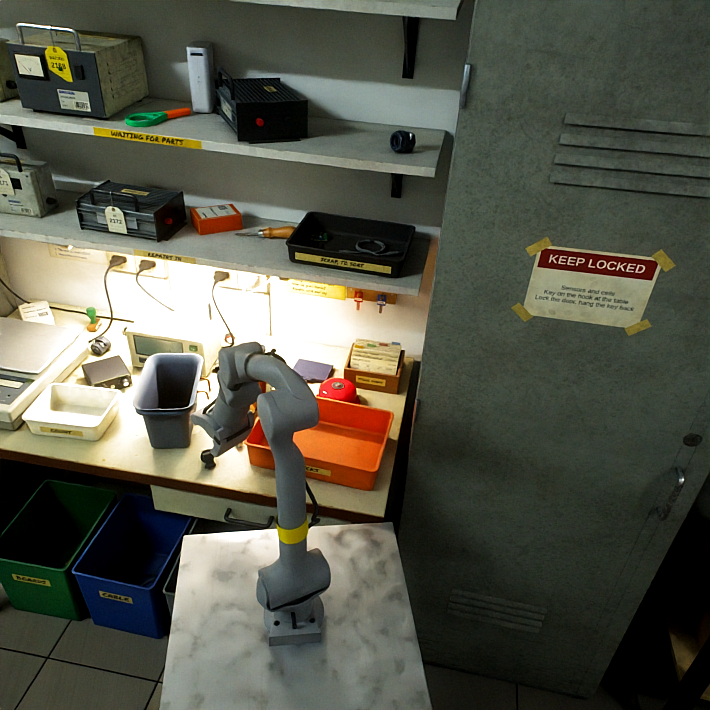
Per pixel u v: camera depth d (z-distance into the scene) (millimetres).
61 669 1840
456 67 1380
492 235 1091
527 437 1324
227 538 1249
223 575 1182
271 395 859
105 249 1494
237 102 1288
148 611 1833
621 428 1265
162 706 990
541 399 1263
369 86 1435
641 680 1898
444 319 1203
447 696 1827
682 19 874
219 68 1340
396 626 1115
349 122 1466
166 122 1383
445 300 1179
